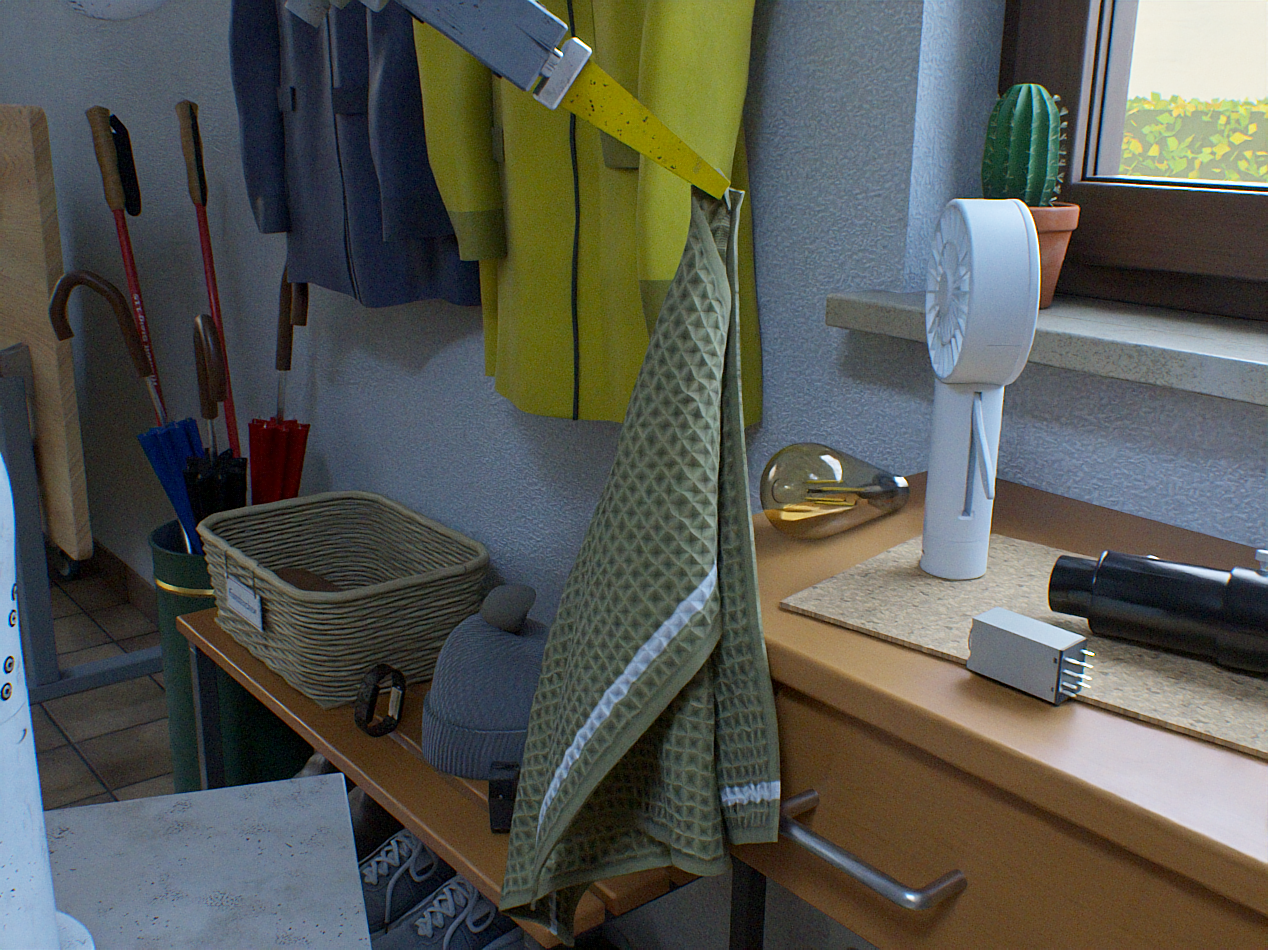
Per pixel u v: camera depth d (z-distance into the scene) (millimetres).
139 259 2457
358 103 1428
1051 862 569
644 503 688
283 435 1784
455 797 1232
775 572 774
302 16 631
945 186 1036
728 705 701
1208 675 632
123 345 2620
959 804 605
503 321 1296
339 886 720
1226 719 586
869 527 862
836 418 1112
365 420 1820
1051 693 600
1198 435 858
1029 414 958
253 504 1832
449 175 1242
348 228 1501
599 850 806
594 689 705
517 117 1178
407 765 1290
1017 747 565
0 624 566
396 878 1502
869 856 658
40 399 2028
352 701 1420
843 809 668
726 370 707
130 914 692
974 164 1054
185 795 811
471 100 1235
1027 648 605
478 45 597
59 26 2604
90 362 2821
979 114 1044
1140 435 891
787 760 696
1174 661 647
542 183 1186
